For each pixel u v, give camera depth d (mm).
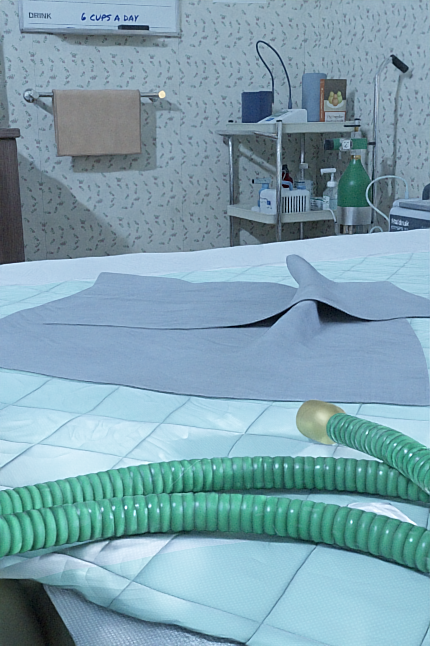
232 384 484
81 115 2693
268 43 3012
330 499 339
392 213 2190
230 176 3027
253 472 342
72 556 289
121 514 292
